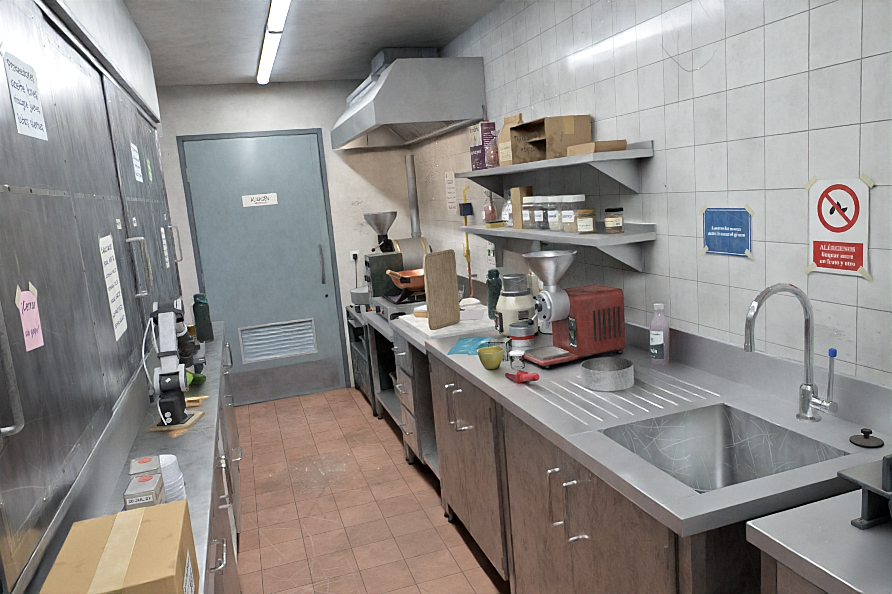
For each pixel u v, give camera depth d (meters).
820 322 1.759
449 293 3.286
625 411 1.899
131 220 2.405
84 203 1.730
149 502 1.287
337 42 3.921
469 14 3.546
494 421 2.303
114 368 1.816
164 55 3.867
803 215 1.765
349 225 5.342
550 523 1.830
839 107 1.620
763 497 1.348
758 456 1.786
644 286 2.509
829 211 1.681
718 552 1.401
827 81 1.642
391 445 4.169
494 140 3.495
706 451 1.899
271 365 5.297
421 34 3.905
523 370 2.402
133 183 2.584
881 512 1.215
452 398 2.592
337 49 4.106
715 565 1.403
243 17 3.230
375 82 3.931
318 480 3.744
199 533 1.402
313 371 5.408
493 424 2.303
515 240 3.615
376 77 3.909
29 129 1.286
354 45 4.037
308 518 3.307
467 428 2.585
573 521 1.775
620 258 2.467
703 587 1.343
